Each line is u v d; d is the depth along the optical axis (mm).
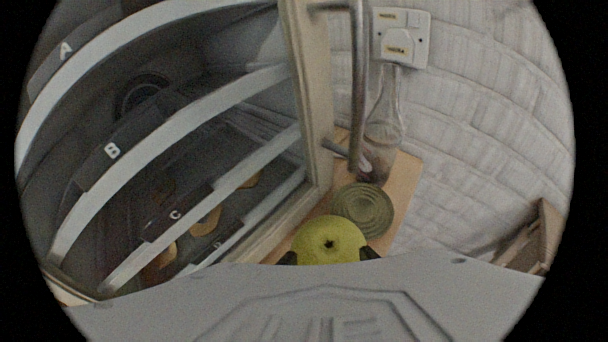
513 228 115
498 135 130
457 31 115
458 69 147
